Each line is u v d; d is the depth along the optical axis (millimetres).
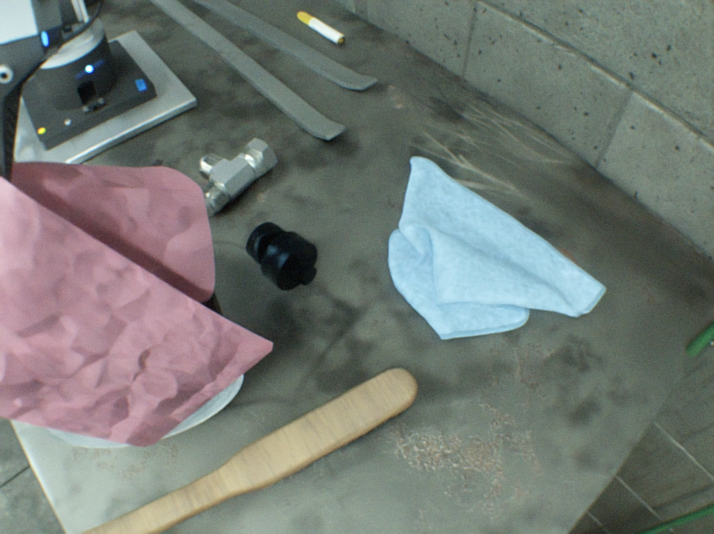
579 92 503
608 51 448
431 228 423
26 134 537
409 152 532
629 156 496
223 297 433
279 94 572
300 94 585
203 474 350
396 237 461
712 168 422
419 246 425
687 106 412
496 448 363
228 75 607
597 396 384
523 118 569
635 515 825
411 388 354
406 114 566
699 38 366
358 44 646
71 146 523
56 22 176
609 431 368
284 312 425
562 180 515
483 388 390
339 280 443
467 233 461
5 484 1155
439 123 559
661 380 390
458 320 416
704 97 393
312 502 341
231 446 363
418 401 384
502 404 382
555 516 333
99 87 537
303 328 417
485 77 596
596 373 395
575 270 449
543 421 374
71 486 339
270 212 485
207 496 309
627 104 467
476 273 413
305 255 420
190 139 542
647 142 469
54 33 172
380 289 439
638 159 489
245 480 316
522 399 384
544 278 443
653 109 443
